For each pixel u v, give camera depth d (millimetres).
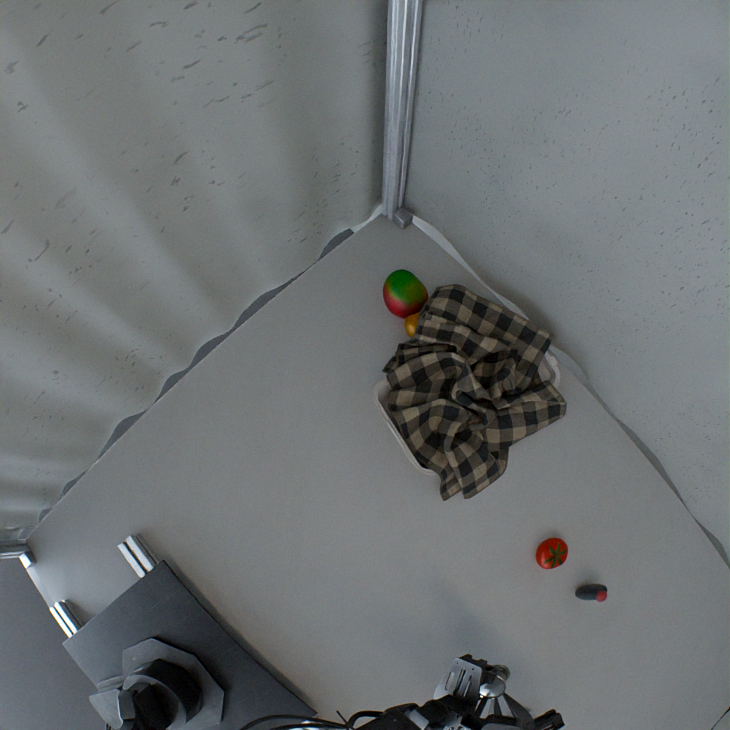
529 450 680
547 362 668
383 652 579
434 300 696
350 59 432
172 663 515
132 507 652
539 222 533
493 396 652
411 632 590
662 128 287
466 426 655
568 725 499
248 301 750
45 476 576
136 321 529
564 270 578
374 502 661
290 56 371
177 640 538
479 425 636
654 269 415
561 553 583
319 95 465
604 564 610
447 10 363
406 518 652
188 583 614
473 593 609
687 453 569
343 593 614
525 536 636
